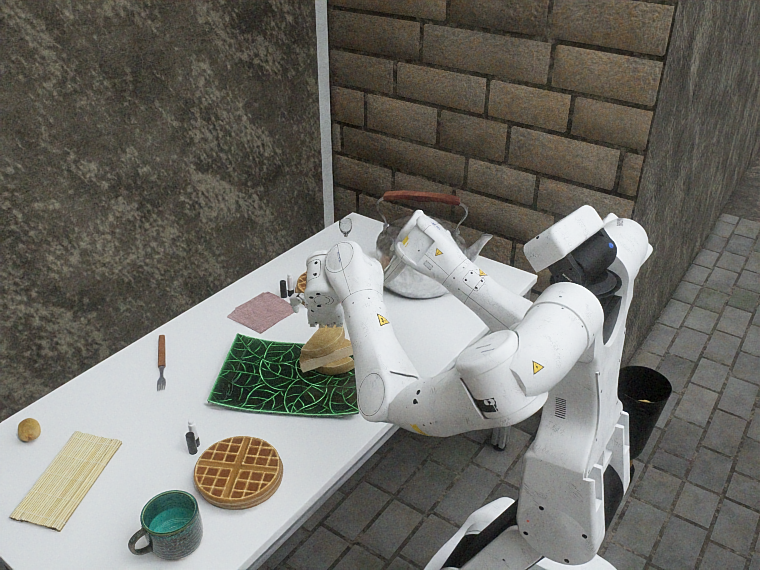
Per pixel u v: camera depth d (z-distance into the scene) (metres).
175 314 2.202
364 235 2.282
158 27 1.805
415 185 2.441
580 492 1.144
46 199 1.698
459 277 1.434
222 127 2.112
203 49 1.953
